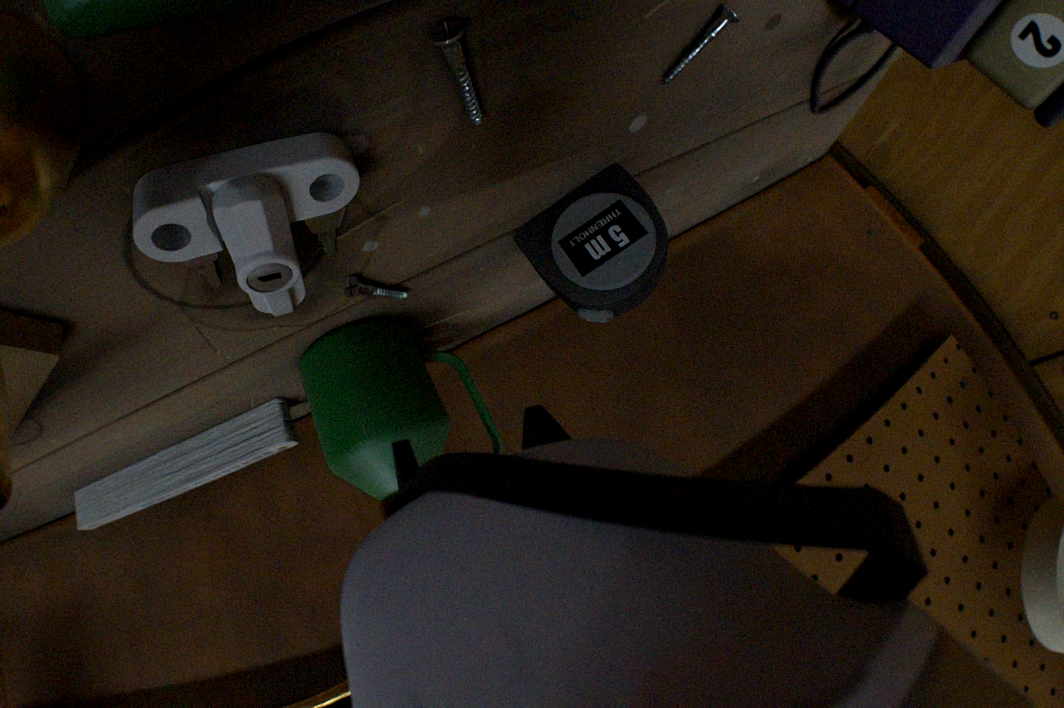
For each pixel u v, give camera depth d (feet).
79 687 0.792
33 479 0.760
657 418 0.921
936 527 0.578
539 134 0.542
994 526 0.524
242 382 0.790
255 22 0.288
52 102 0.213
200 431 0.909
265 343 0.702
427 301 0.826
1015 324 0.741
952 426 0.657
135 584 0.927
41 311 0.413
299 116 0.380
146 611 0.889
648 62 0.495
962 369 0.702
